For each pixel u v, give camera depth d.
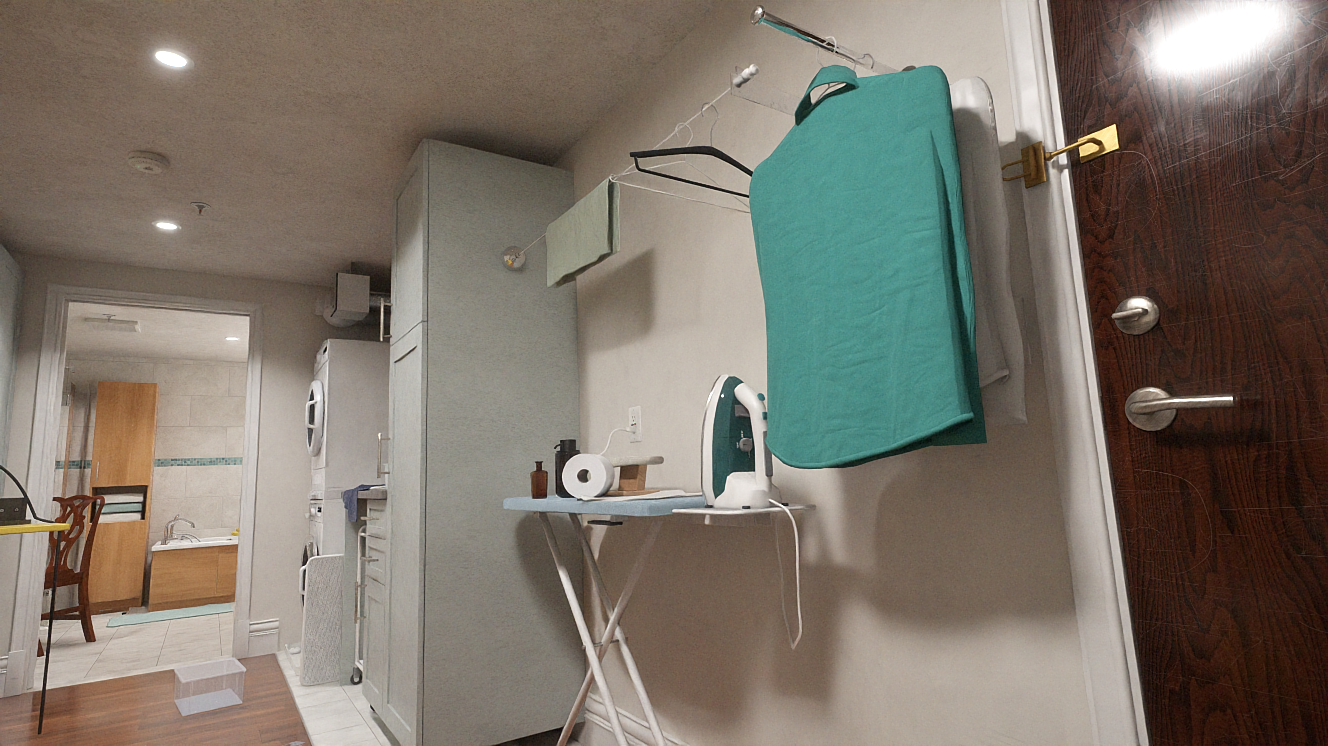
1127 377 1.030
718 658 1.808
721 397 1.439
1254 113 0.921
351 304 3.956
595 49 2.120
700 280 1.954
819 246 1.211
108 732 2.804
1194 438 0.958
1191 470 0.959
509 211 2.527
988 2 1.247
